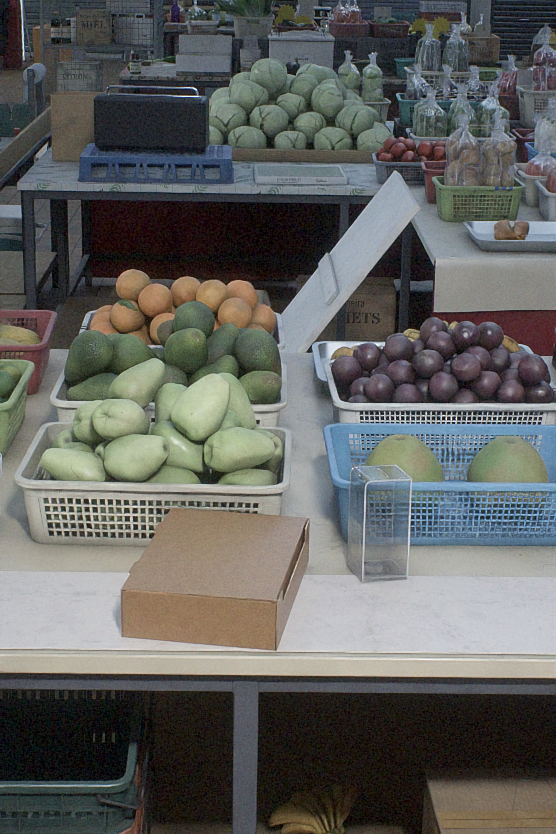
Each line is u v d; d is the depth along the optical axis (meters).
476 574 2.363
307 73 6.880
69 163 6.256
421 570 2.374
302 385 3.313
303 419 3.085
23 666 2.085
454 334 2.899
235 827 2.190
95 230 7.978
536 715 3.340
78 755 2.670
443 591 2.291
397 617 2.202
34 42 15.830
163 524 2.327
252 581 2.130
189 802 2.985
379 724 3.289
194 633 2.103
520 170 5.546
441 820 2.457
